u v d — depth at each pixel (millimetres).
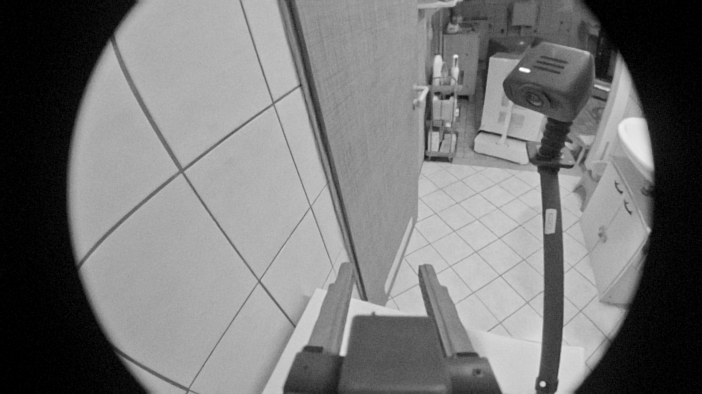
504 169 2174
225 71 336
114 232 229
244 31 353
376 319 93
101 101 201
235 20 334
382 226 1088
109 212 223
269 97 426
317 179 611
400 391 64
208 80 314
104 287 218
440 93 2173
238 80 360
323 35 498
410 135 1267
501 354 448
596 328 1094
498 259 1524
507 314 1264
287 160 495
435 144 2263
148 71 241
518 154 2140
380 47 761
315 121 551
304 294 618
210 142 331
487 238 1656
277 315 521
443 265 1554
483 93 3520
